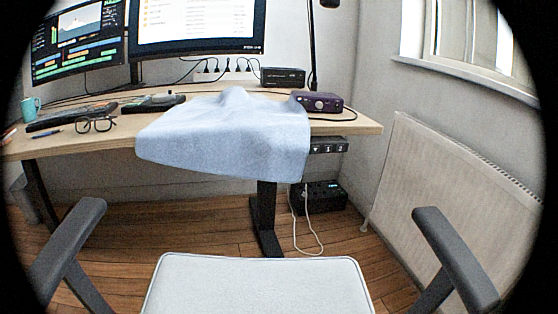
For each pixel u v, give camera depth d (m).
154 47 0.863
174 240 1.128
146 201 1.391
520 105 0.413
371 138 1.272
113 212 1.250
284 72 0.912
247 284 0.444
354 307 0.390
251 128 0.490
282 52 1.208
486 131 0.570
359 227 1.294
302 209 1.346
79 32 0.702
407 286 0.898
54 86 0.909
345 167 1.578
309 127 0.516
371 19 1.086
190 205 1.402
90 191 1.257
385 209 1.043
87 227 0.269
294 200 1.421
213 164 0.494
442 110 0.766
